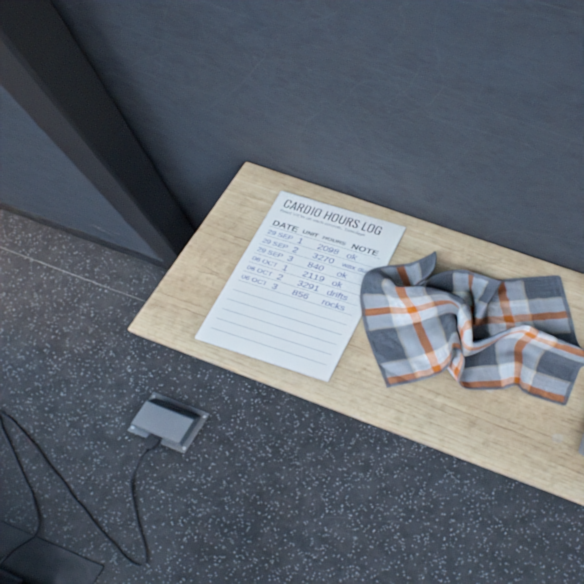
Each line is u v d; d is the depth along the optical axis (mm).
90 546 1419
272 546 1412
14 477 1470
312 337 624
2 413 1514
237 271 648
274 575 1393
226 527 1427
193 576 1395
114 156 692
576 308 632
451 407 602
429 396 606
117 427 1503
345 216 665
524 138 450
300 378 614
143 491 1455
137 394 1528
